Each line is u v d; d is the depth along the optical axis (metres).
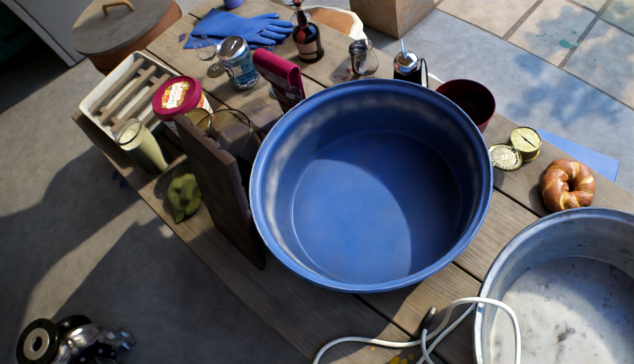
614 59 1.834
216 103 0.905
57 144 1.840
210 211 0.723
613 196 0.753
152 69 0.937
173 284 1.488
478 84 0.783
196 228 0.776
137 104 0.890
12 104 2.010
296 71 0.707
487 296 0.563
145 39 1.256
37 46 2.226
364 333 0.678
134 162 0.855
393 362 0.656
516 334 0.565
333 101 0.732
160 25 1.279
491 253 0.723
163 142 0.871
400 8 1.782
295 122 0.713
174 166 0.841
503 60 1.847
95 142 0.892
